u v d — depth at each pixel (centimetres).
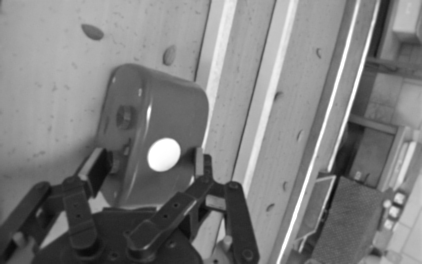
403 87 173.4
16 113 18.8
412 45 168.1
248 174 36.4
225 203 14.5
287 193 52.8
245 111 36.4
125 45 23.0
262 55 35.1
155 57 25.2
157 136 17.3
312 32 41.0
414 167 163.6
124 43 22.8
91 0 19.9
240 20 30.7
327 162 65.9
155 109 16.8
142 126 16.5
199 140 19.9
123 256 10.9
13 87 18.1
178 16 25.4
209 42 26.9
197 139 19.7
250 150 35.9
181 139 18.7
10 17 16.5
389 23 143.6
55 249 10.8
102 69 22.3
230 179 39.0
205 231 39.1
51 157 21.7
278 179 48.5
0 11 15.9
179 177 19.8
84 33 20.4
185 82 19.7
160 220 12.1
